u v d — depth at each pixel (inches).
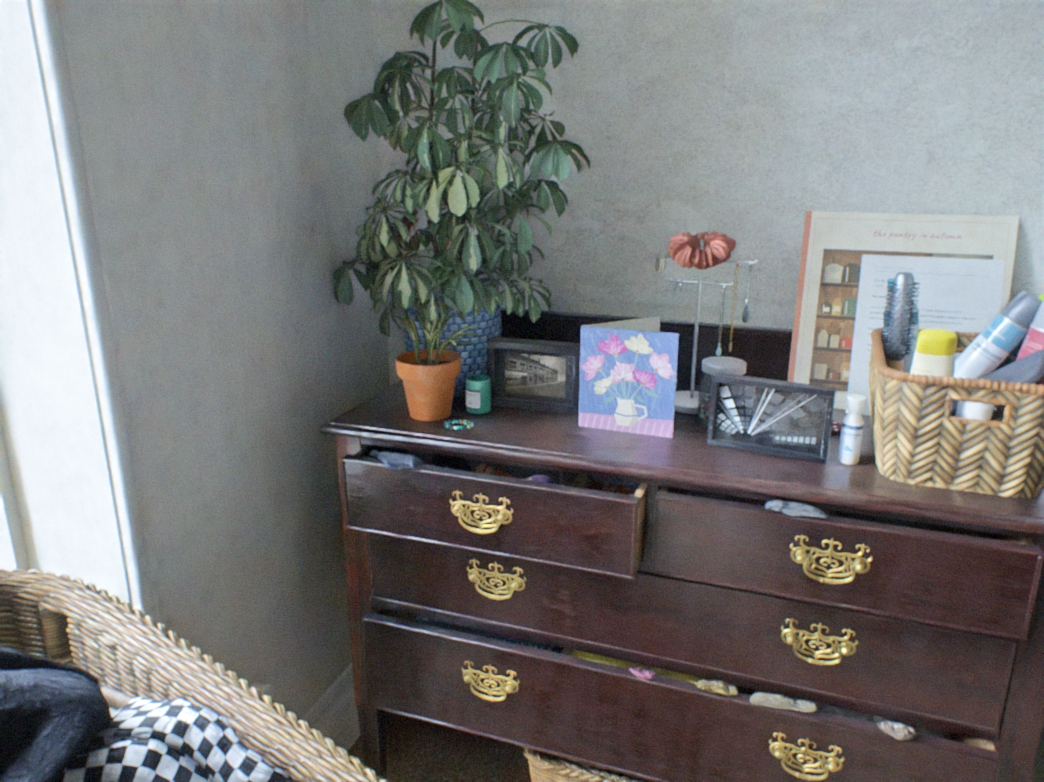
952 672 42.89
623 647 49.35
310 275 57.63
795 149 54.33
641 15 55.21
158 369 44.91
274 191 52.88
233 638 53.64
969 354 44.80
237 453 52.03
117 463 43.22
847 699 45.25
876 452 44.20
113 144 40.61
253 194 50.95
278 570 57.64
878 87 51.72
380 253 54.78
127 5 40.63
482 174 49.01
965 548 39.70
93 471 43.99
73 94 38.40
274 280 53.81
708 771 48.40
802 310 55.02
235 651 53.99
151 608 46.32
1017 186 50.73
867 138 52.73
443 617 53.47
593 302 62.12
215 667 37.20
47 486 45.57
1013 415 39.48
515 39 49.97
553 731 51.50
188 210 45.84
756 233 56.68
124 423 43.04
